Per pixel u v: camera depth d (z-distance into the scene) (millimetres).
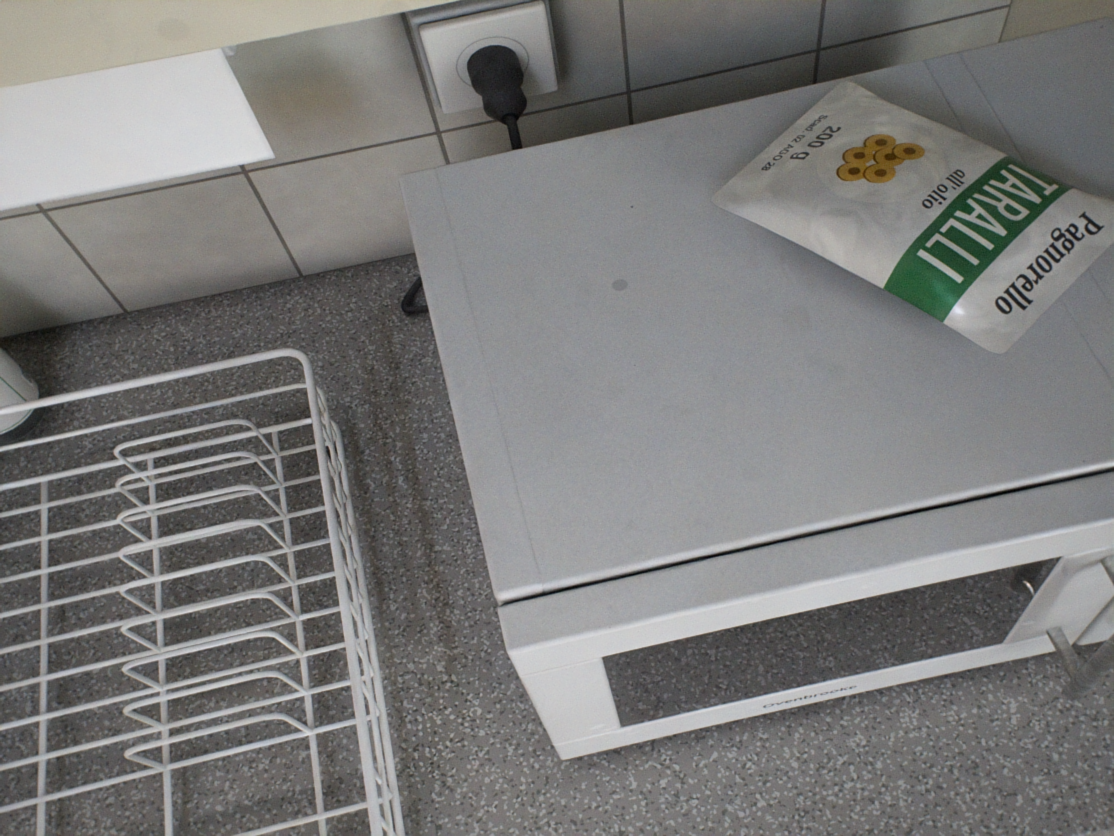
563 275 742
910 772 830
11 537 986
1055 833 804
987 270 663
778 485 655
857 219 683
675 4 913
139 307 1093
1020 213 677
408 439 1001
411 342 1053
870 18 969
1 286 1034
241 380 1047
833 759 838
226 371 1053
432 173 795
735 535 641
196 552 964
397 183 1019
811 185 703
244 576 949
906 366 687
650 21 922
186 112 733
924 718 847
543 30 855
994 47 808
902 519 640
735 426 676
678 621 631
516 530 654
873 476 653
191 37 456
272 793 860
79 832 860
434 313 736
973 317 659
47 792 876
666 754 849
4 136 724
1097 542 656
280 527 969
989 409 668
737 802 829
